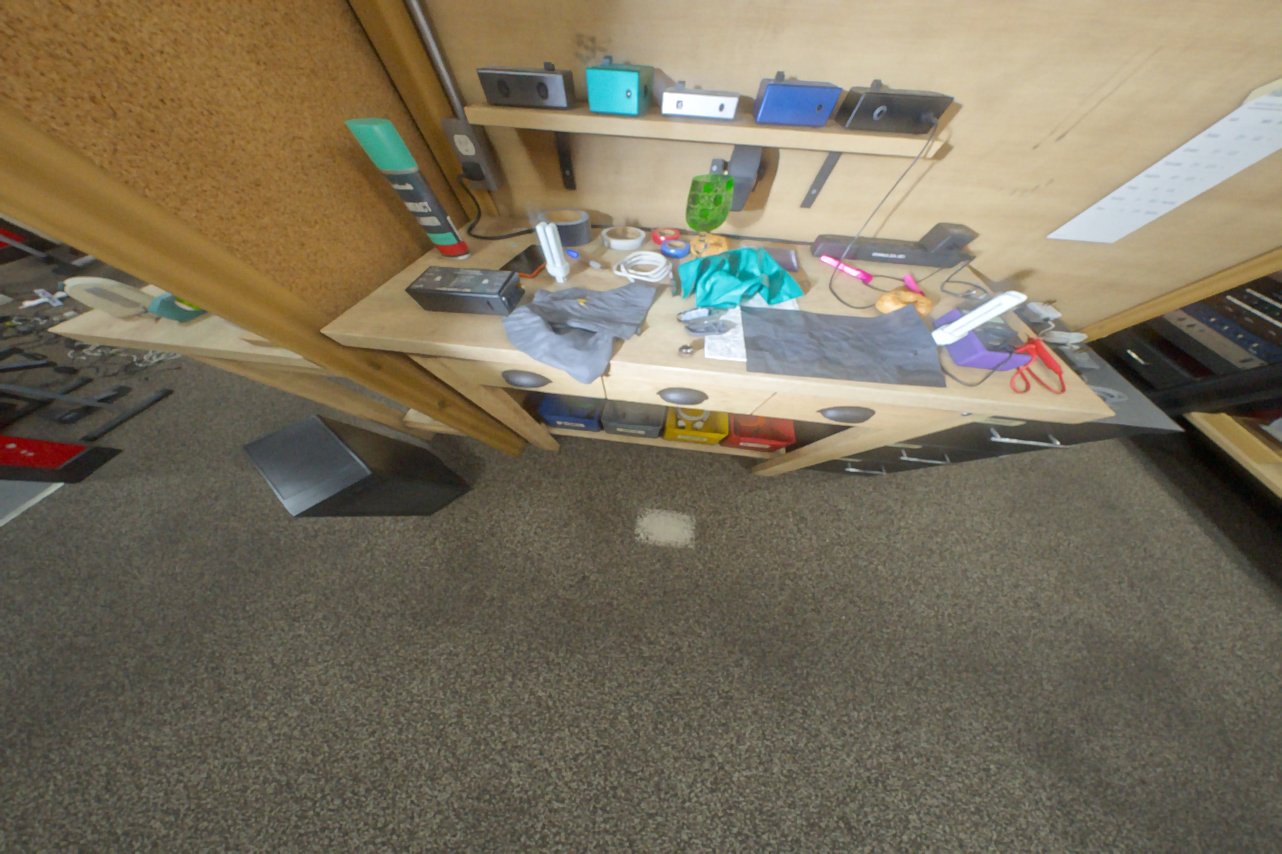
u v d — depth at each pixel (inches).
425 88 17.27
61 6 8.44
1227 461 49.69
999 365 14.47
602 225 23.57
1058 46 13.33
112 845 23.45
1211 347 42.44
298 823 24.39
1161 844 25.28
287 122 13.41
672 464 45.70
